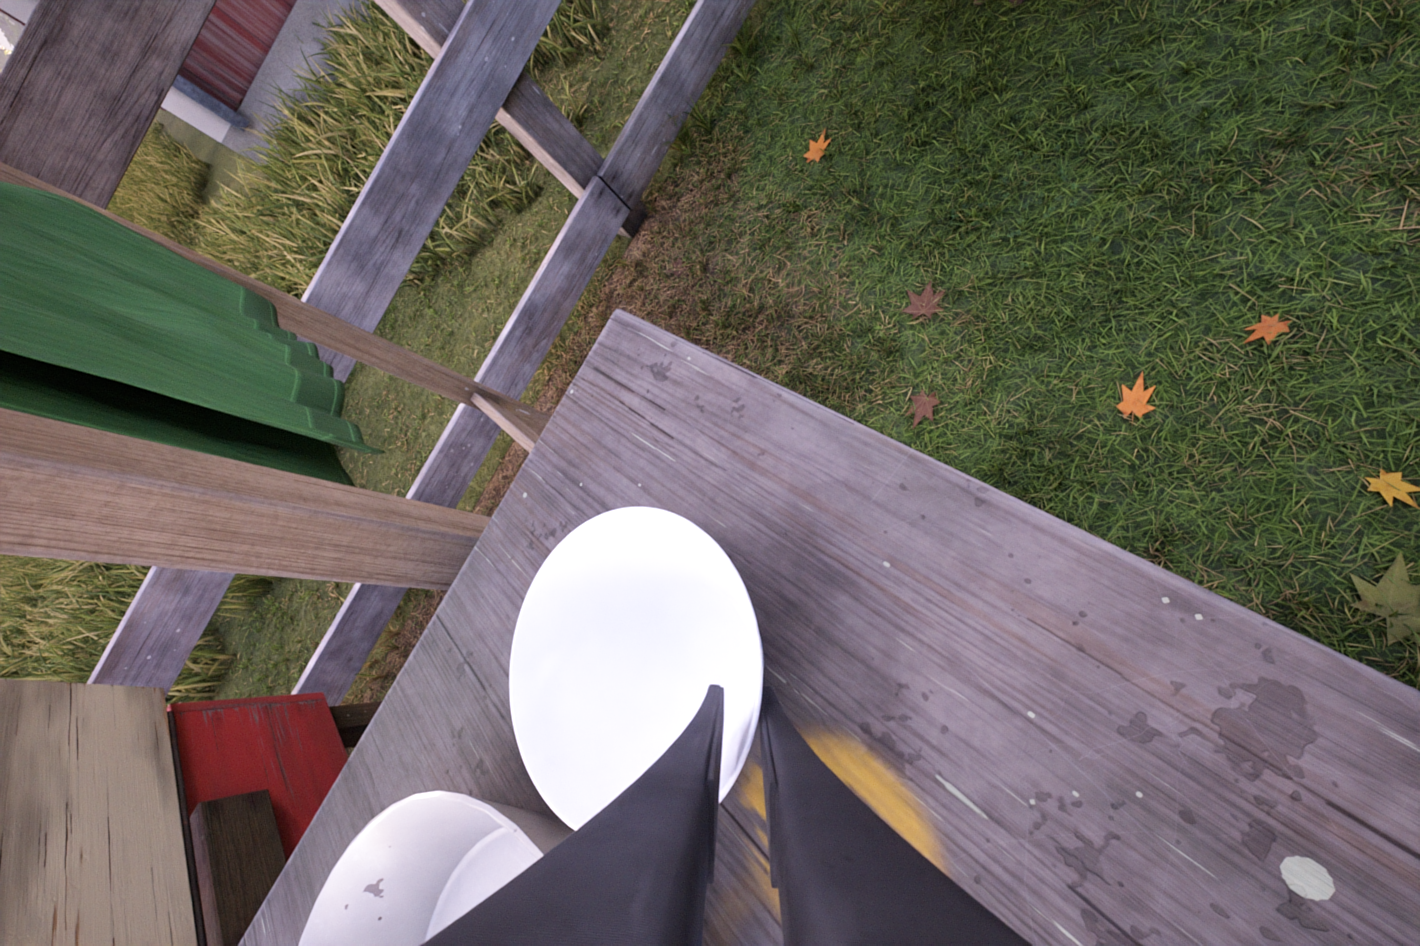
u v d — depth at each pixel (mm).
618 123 1768
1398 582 644
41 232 510
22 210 565
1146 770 137
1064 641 153
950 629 169
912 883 65
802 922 61
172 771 777
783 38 1470
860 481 197
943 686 166
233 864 712
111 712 792
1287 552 703
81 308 405
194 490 280
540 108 1247
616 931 57
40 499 242
